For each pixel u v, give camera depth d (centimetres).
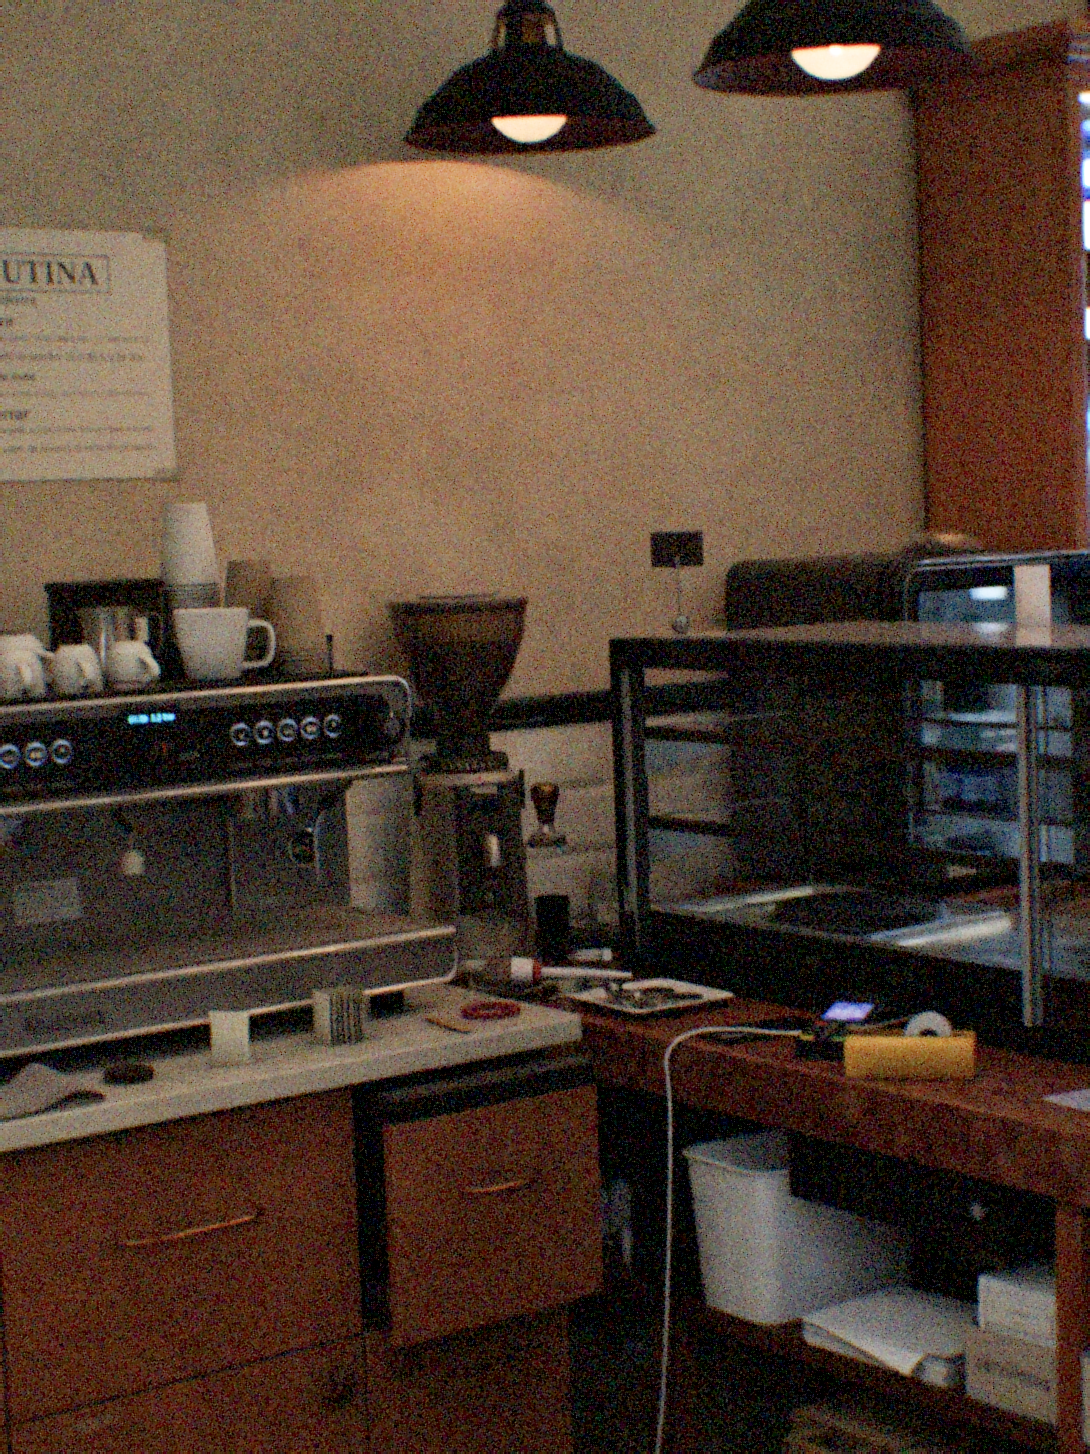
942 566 388.6
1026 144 424.3
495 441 394.4
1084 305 421.2
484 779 368.4
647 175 409.9
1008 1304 286.8
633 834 368.7
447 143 381.7
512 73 356.5
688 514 418.1
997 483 435.5
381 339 381.2
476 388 391.9
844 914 354.6
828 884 388.2
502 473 395.5
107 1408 280.4
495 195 392.4
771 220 425.9
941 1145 287.3
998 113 428.7
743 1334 322.7
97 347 353.4
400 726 319.7
